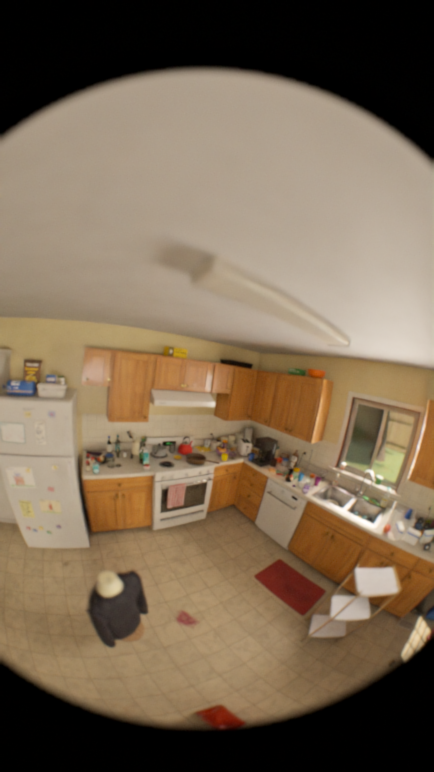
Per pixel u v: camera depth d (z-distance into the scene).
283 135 0.105
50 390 1.414
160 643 0.768
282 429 2.569
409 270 0.307
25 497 1.267
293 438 2.763
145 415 2.254
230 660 0.623
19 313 1.391
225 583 1.537
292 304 0.845
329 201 0.238
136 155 0.178
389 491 1.413
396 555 0.847
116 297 1.172
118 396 2.070
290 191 0.252
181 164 0.217
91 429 2.259
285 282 0.725
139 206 0.357
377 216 0.204
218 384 2.679
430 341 0.656
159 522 2.215
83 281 0.867
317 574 1.533
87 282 0.887
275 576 1.603
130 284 0.948
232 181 0.260
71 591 1.036
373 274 0.435
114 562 1.590
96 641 0.611
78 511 1.559
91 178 0.218
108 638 0.551
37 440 1.302
